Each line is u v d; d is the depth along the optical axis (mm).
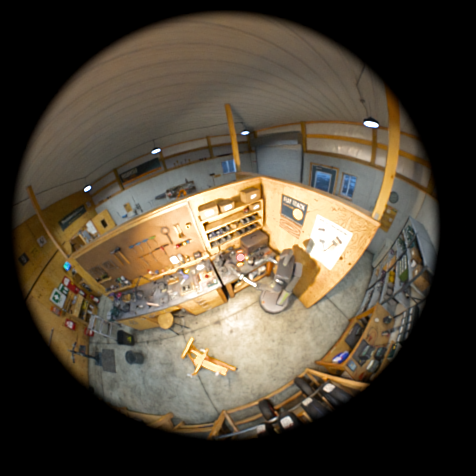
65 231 1535
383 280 767
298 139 2799
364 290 1193
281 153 4020
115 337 1192
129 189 4182
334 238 911
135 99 592
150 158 4139
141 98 634
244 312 1892
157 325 1589
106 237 1086
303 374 546
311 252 1290
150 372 750
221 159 5459
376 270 1232
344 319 1029
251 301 2059
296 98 1080
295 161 3615
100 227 3599
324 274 1129
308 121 2330
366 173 1424
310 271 1380
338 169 2229
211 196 1571
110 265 1262
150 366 872
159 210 1334
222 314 1925
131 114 841
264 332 1478
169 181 4932
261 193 1902
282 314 1674
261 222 1998
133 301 1401
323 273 1144
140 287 1689
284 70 437
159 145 3553
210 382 764
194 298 1518
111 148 1502
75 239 1788
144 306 1367
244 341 1409
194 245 1812
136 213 4842
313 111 1447
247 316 1812
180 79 572
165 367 935
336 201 776
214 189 1527
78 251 885
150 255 1541
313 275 1333
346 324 924
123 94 398
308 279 1451
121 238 1216
